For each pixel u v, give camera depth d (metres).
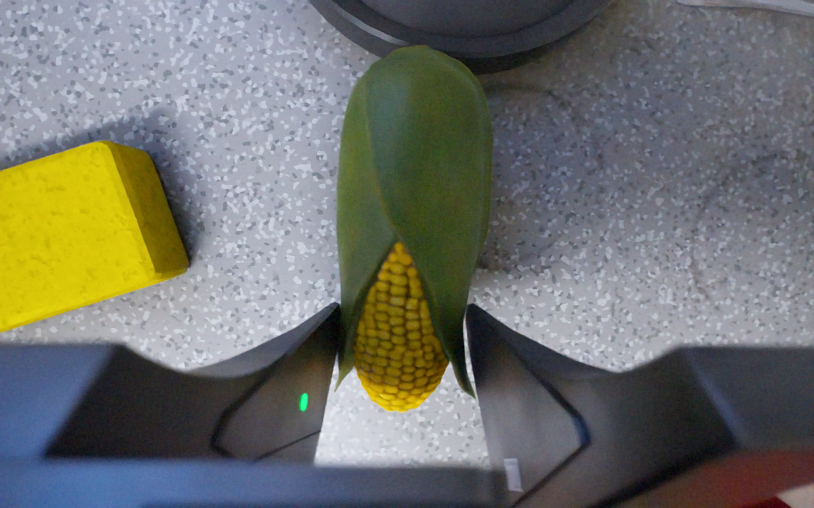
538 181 0.182
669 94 0.181
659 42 0.179
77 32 0.168
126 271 0.149
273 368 0.082
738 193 0.186
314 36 0.172
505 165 0.180
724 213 0.187
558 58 0.178
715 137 0.184
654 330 0.190
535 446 0.080
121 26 0.168
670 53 0.180
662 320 0.189
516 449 0.093
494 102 0.178
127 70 0.170
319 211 0.178
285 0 0.170
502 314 0.186
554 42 0.159
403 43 0.152
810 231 0.189
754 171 0.186
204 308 0.179
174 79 0.171
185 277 0.178
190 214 0.176
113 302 0.177
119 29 0.168
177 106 0.172
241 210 0.177
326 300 0.181
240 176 0.175
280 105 0.174
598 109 0.180
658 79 0.180
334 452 0.187
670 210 0.185
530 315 0.186
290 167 0.176
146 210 0.155
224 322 0.180
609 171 0.183
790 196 0.187
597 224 0.184
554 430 0.070
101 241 0.148
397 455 0.189
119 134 0.172
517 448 0.092
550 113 0.179
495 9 0.159
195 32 0.170
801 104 0.184
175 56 0.170
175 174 0.174
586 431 0.060
